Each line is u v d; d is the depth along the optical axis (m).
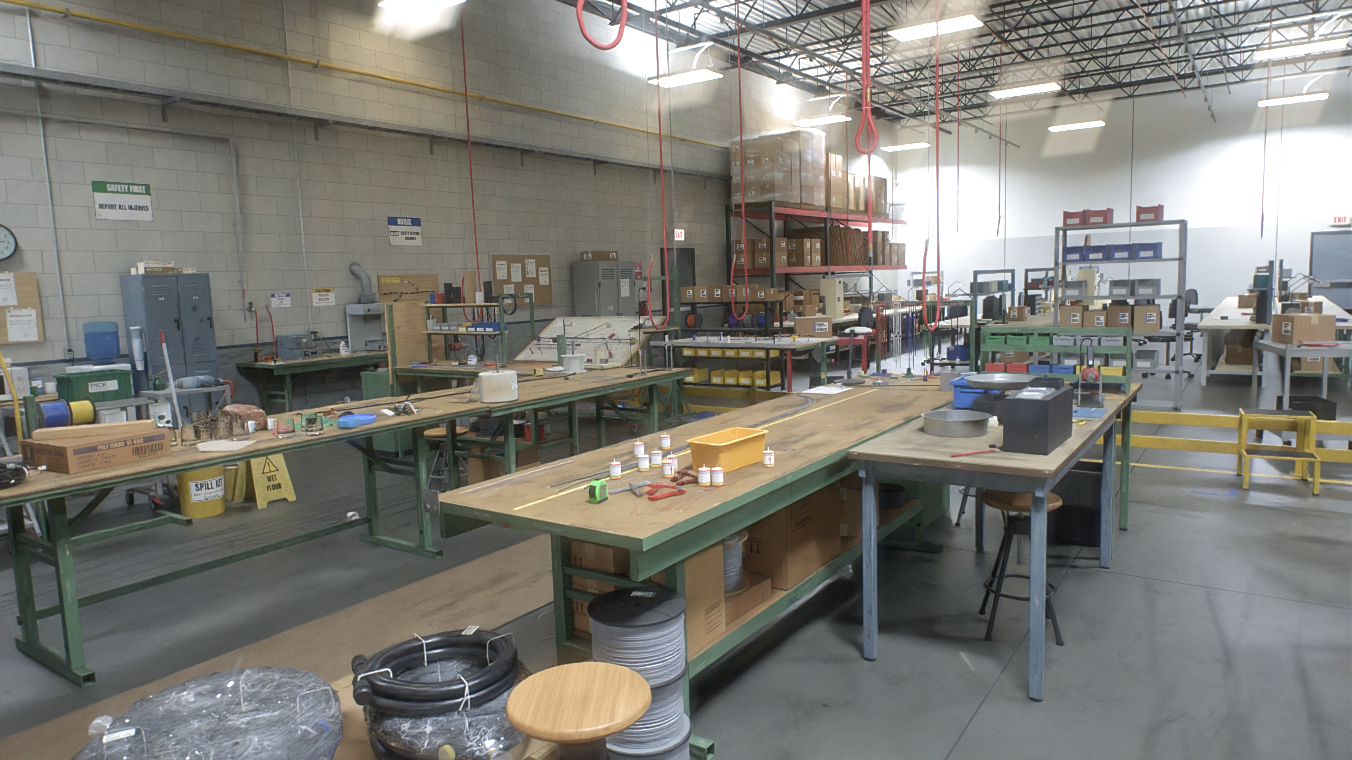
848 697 3.138
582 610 3.083
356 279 10.092
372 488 5.207
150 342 7.802
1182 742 2.768
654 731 2.468
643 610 2.498
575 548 3.079
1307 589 4.008
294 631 3.917
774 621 3.852
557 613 3.067
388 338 7.728
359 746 2.687
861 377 5.635
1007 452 3.186
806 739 2.864
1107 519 4.334
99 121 7.823
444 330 7.686
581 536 2.404
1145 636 3.564
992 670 3.310
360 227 10.110
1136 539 4.822
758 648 3.578
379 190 10.307
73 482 3.228
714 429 3.887
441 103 11.026
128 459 3.570
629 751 2.455
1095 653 3.424
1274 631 3.569
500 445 5.445
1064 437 3.327
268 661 3.606
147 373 7.874
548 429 7.394
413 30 10.627
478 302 7.461
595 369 6.872
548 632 3.818
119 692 3.381
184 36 8.313
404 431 7.936
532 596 4.252
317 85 9.590
